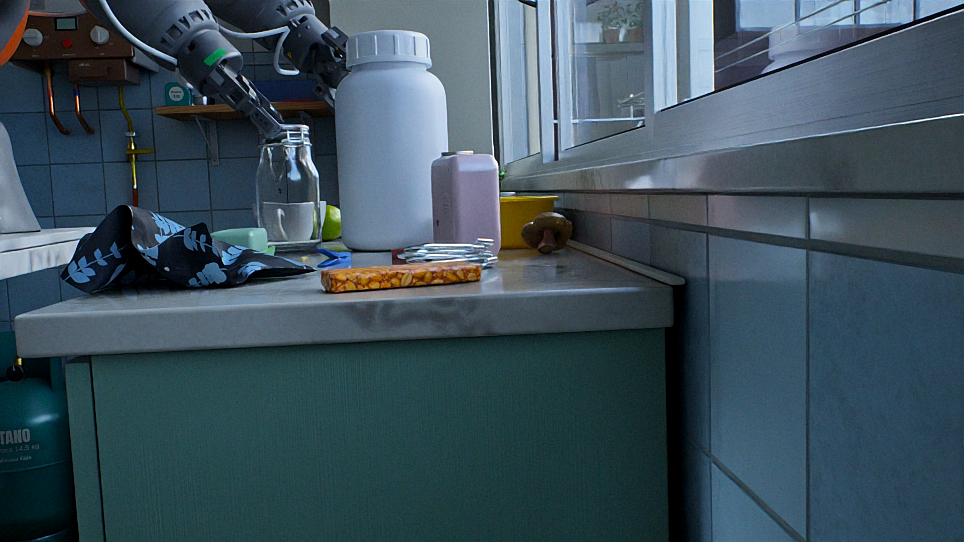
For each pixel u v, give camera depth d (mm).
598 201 923
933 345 314
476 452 621
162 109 2290
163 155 2536
